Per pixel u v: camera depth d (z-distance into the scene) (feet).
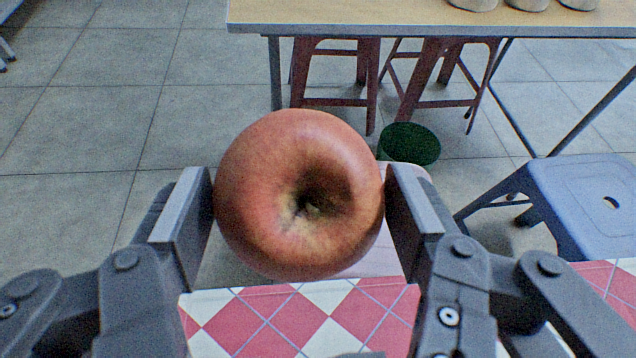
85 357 0.251
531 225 3.749
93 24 5.781
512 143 4.612
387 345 0.796
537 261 0.251
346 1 1.885
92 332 0.239
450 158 4.363
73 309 0.227
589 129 4.899
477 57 5.911
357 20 1.760
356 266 1.836
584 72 5.832
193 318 0.805
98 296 0.236
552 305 0.221
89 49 5.329
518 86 5.450
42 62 5.051
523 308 0.249
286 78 5.190
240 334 0.790
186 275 0.292
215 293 0.845
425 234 0.280
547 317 0.226
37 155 3.968
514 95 5.293
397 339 0.805
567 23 1.891
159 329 0.183
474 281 0.234
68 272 3.146
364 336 0.805
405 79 5.371
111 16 5.978
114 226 3.466
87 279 0.248
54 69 4.968
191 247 0.307
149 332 0.182
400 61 5.679
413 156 3.998
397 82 4.367
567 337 0.211
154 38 5.636
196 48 5.534
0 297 0.216
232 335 0.788
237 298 0.841
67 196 3.650
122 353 0.172
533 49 6.203
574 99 5.328
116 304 0.213
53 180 3.766
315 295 0.857
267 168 0.310
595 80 5.700
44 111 4.421
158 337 0.180
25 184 3.710
